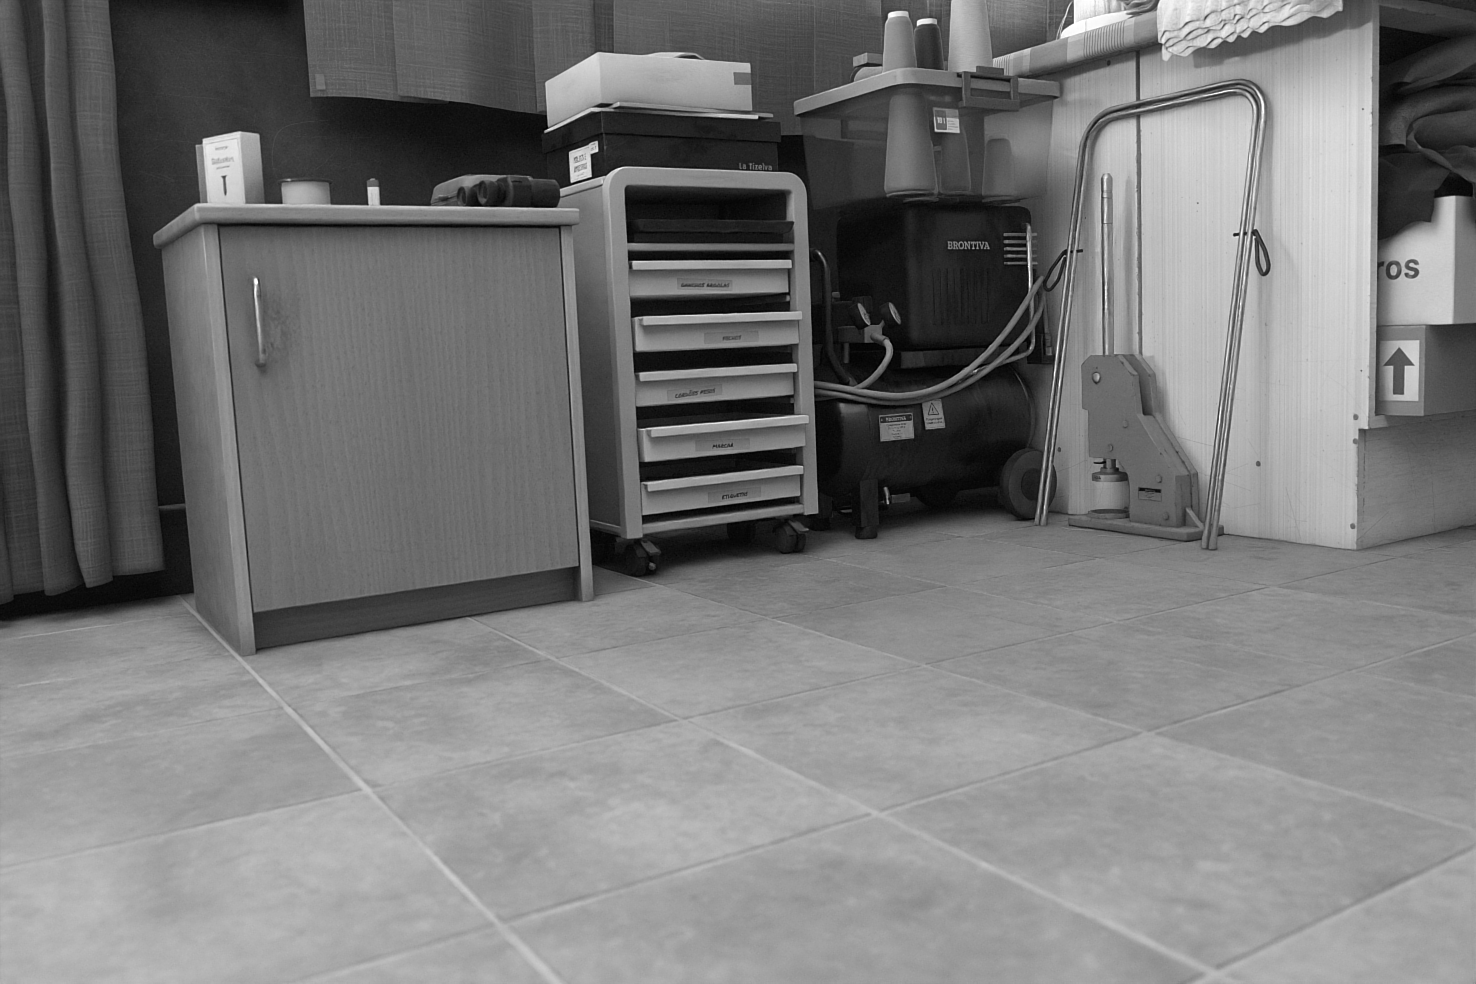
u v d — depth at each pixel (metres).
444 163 2.150
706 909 0.808
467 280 1.664
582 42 2.158
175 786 1.084
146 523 1.851
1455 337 1.882
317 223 1.554
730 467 2.152
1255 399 2.042
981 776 1.026
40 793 1.079
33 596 1.873
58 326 1.790
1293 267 1.959
